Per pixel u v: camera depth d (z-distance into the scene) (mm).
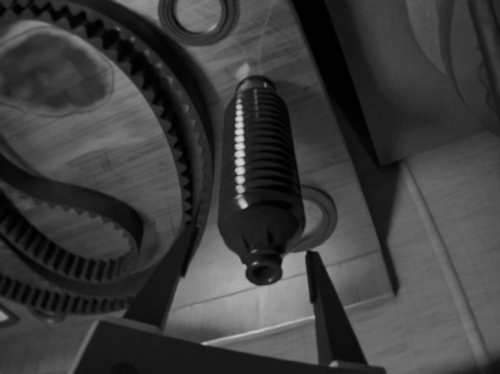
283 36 329
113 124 373
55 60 334
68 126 373
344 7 440
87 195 407
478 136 556
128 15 305
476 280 410
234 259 478
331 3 438
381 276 447
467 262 430
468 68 339
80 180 410
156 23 321
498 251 422
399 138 540
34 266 452
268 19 321
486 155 526
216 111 368
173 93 357
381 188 564
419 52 470
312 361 424
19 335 581
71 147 387
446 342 378
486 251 429
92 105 362
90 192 411
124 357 87
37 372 537
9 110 361
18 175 384
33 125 371
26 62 334
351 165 404
